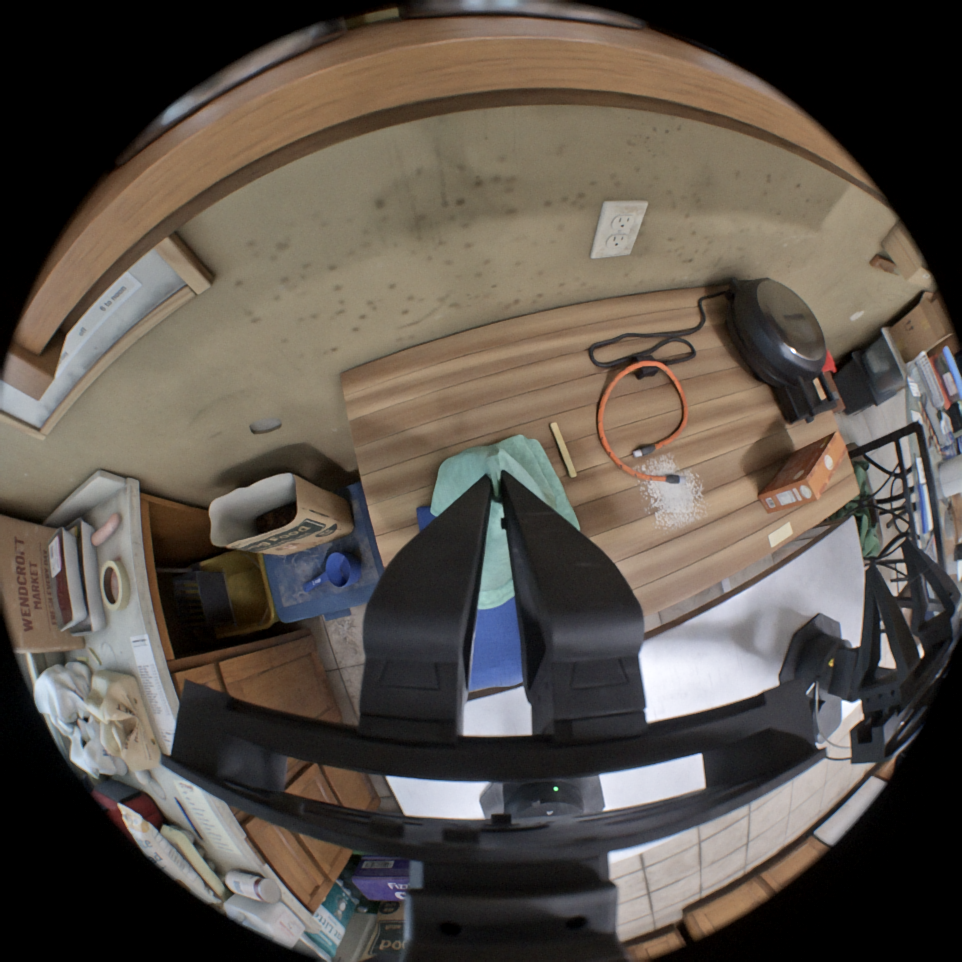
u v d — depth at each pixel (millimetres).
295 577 938
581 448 541
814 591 536
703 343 569
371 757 58
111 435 421
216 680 655
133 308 251
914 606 122
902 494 880
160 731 446
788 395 503
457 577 82
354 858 912
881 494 1332
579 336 576
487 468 132
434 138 242
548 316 586
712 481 524
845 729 1081
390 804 1194
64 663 464
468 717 534
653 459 534
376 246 364
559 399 556
